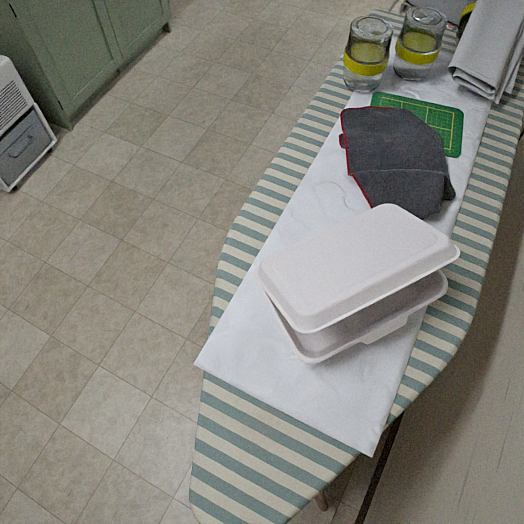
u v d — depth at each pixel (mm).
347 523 1217
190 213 1784
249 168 1892
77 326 1554
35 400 1423
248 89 2152
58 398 1425
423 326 597
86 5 1799
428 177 663
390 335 589
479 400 722
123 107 2122
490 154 750
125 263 1678
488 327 844
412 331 591
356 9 2493
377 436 525
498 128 782
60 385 1447
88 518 1242
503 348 716
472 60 763
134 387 1439
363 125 776
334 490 1264
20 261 1699
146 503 1261
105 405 1411
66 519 1241
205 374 578
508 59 782
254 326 603
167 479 1294
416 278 505
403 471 988
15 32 1603
